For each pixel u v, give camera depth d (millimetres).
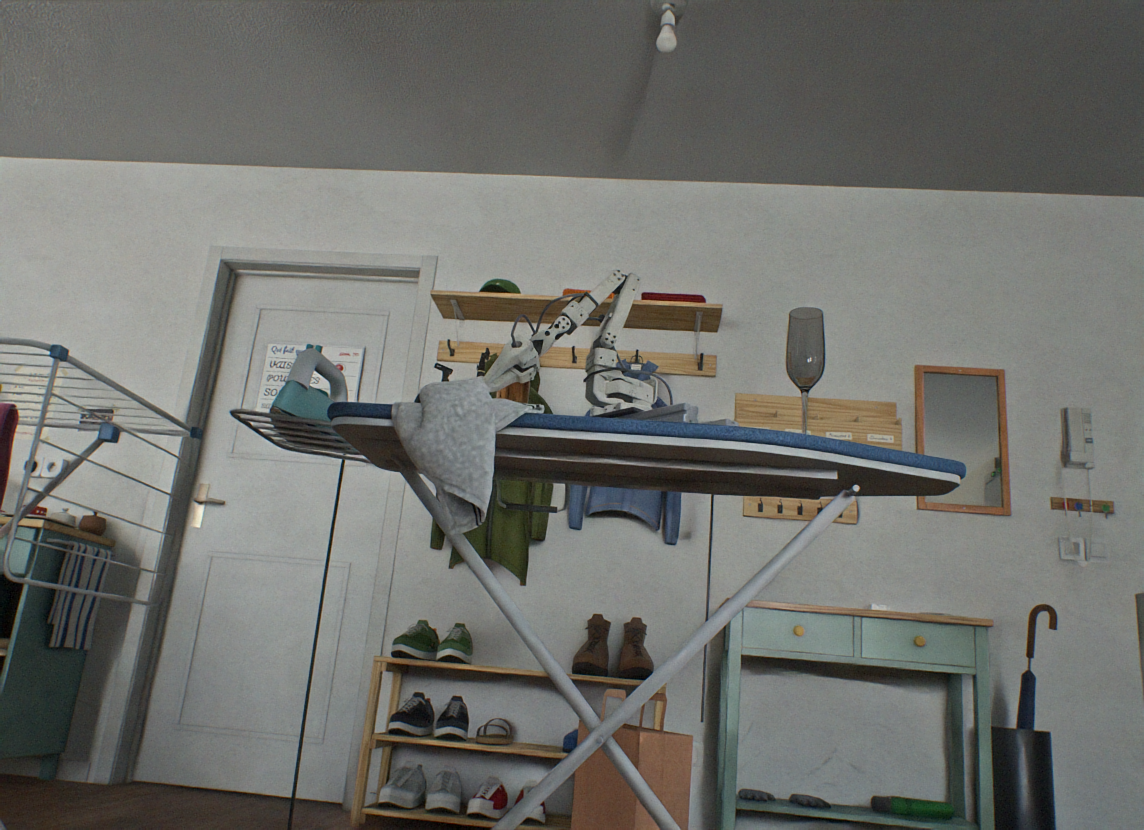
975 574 3231
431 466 1310
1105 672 3105
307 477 3651
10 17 3152
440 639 3321
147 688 3445
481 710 3239
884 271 3582
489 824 2842
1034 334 3460
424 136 3623
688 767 2303
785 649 2921
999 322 3484
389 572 3397
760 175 3675
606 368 1476
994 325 3483
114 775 3286
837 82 3090
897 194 3670
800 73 3063
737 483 1523
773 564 1400
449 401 1326
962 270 3556
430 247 3776
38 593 3115
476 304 3510
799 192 3708
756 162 3589
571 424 1338
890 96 3135
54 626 3120
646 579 3321
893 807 2883
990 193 3638
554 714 3215
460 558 3281
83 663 3389
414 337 3658
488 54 3113
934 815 2877
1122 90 3001
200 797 3180
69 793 3009
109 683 3375
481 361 1554
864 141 3394
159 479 3577
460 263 3744
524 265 3718
